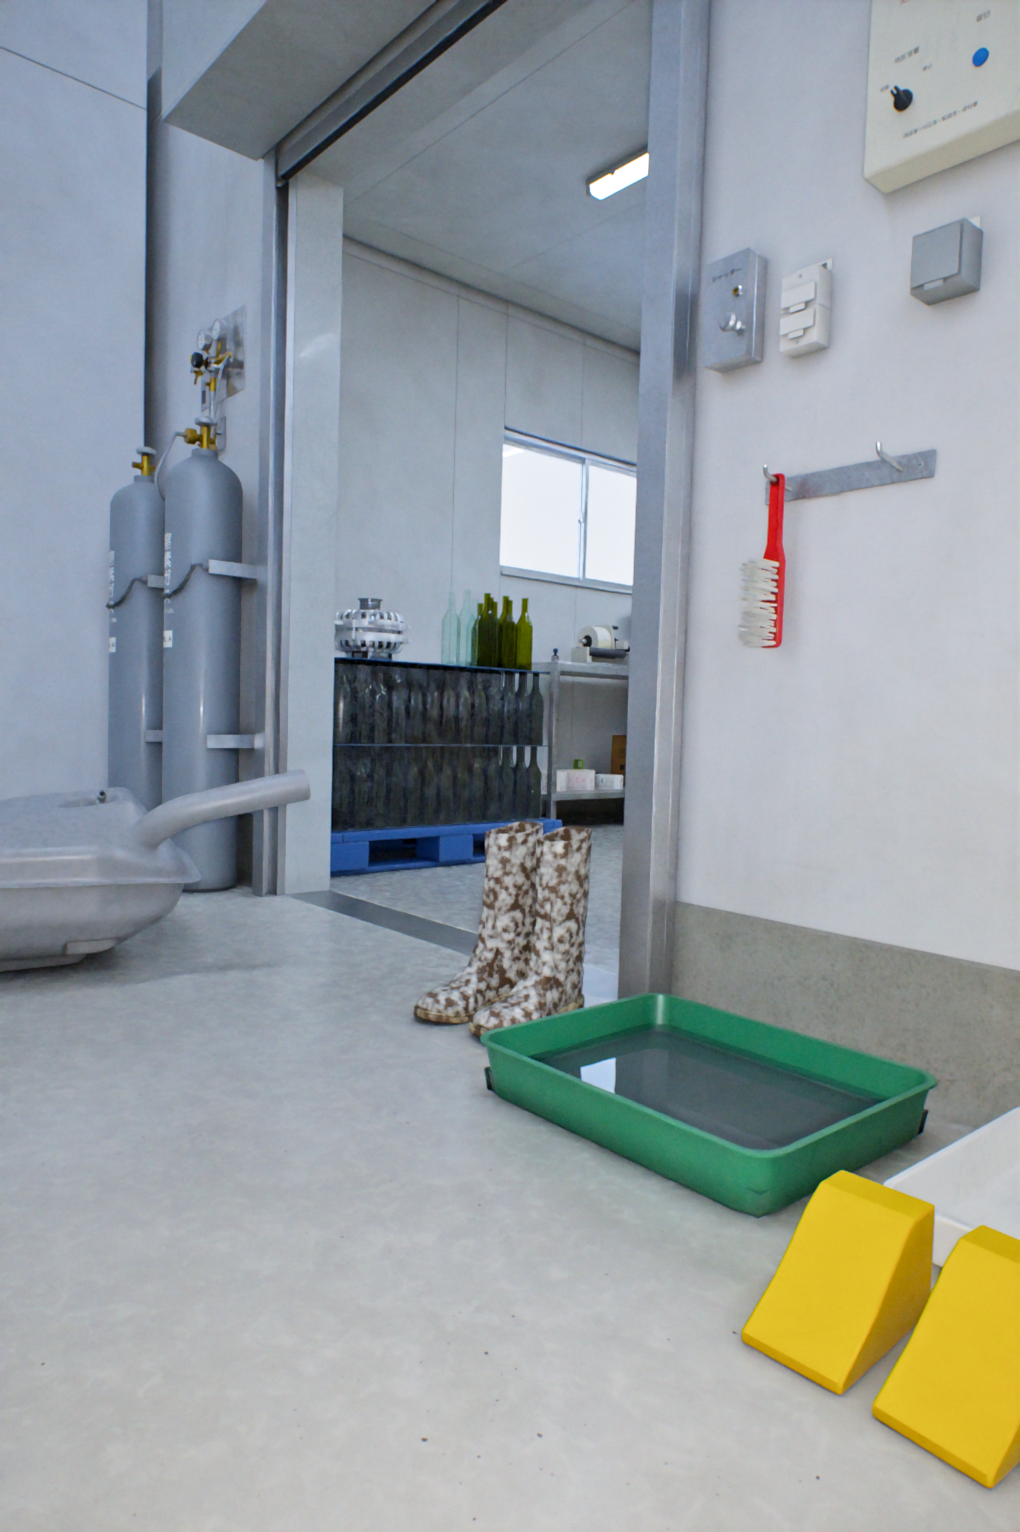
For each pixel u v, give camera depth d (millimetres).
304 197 3035
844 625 1644
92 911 2029
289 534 3070
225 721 3142
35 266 3450
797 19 1697
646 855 1876
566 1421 818
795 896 1722
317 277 3080
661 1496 742
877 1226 954
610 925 2813
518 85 3571
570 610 5877
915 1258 949
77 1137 1329
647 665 1868
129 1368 868
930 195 1524
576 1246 1091
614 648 5621
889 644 1584
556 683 4949
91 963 2229
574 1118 1378
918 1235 951
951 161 1480
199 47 2647
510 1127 1404
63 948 2073
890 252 1575
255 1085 1532
